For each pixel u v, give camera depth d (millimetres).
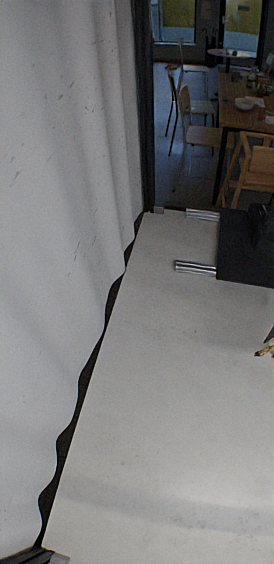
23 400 499
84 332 775
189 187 2507
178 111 2516
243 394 771
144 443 711
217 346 861
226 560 521
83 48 447
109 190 747
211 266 999
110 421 748
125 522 595
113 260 941
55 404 632
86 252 686
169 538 567
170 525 587
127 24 627
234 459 672
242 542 545
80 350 779
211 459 677
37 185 428
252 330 884
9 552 436
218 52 3230
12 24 255
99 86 541
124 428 736
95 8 440
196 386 794
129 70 739
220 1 4025
